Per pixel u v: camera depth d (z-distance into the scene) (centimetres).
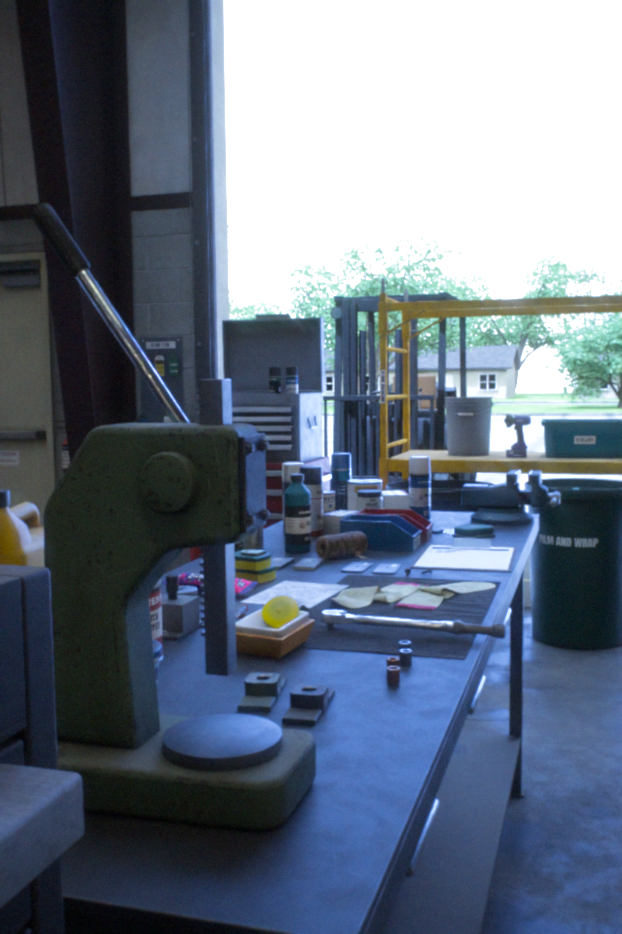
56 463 611.9
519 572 225.2
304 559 222.4
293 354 521.6
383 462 571.3
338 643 153.3
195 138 561.4
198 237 561.9
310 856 84.6
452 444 588.4
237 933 74.0
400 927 194.0
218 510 91.2
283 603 154.9
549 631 469.7
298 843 87.0
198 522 91.9
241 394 482.8
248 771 91.2
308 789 98.6
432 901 203.7
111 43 572.8
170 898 77.8
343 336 765.3
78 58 536.8
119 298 587.0
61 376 541.8
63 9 520.8
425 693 128.6
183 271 574.2
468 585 194.6
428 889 208.5
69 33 527.2
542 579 470.2
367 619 160.5
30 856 31.0
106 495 94.6
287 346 522.0
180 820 90.8
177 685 133.2
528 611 541.3
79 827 34.0
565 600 461.8
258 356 527.6
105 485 94.5
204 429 91.1
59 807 32.7
